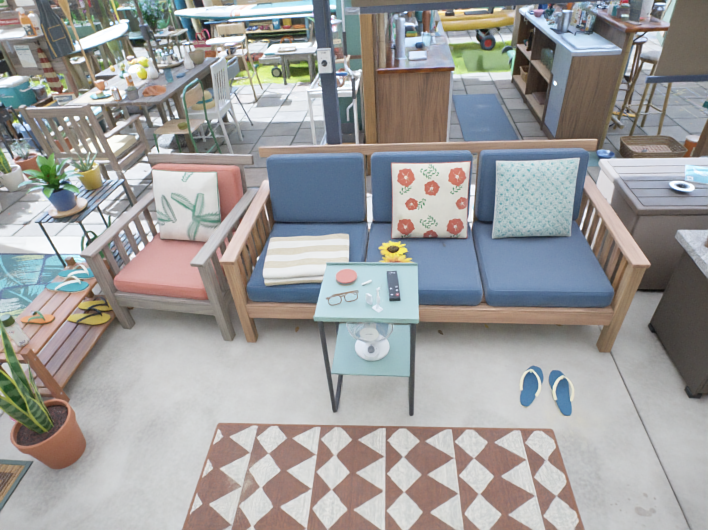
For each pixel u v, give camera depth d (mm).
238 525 1739
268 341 2512
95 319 2588
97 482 1919
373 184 2549
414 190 2379
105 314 2617
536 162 2299
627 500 1716
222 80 4630
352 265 1941
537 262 2288
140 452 2020
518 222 2362
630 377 2158
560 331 2422
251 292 2303
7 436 2130
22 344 2099
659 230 2345
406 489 1806
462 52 7051
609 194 2634
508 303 2174
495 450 1911
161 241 2718
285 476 1883
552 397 2101
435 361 2319
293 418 2108
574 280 2153
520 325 2477
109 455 2017
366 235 2620
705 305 1944
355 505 1770
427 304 2243
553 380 2161
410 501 1768
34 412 1789
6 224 3801
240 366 2381
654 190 2396
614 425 1966
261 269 2395
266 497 1818
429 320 2280
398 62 3631
